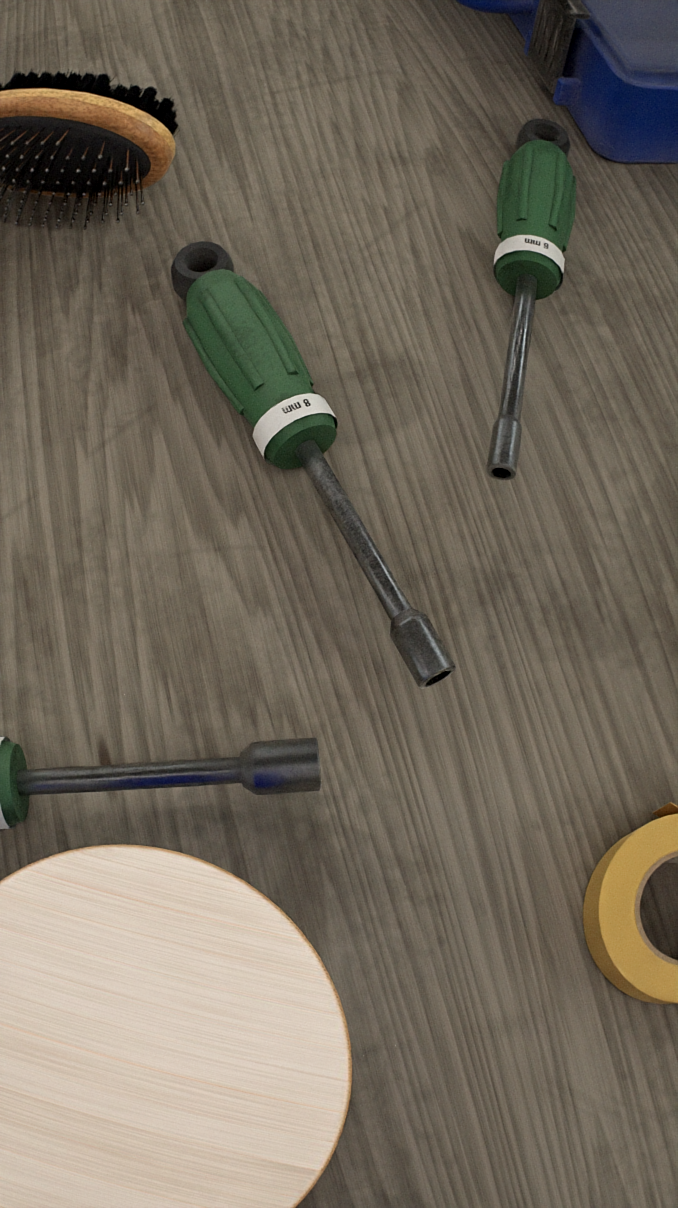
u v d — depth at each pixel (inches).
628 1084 11.38
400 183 16.54
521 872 12.36
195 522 13.93
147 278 15.51
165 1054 6.68
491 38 18.51
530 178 15.25
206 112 17.14
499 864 12.39
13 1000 6.75
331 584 13.67
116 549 13.73
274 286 15.52
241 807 12.53
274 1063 6.69
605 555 14.01
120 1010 6.78
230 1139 6.47
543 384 15.04
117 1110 6.50
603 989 11.84
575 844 12.51
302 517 14.02
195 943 6.99
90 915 7.02
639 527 14.21
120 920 7.02
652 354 15.40
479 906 12.19
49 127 14.18
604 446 14.68
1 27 18.37
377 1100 11.26
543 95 17.80
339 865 12.32
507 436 13.72
